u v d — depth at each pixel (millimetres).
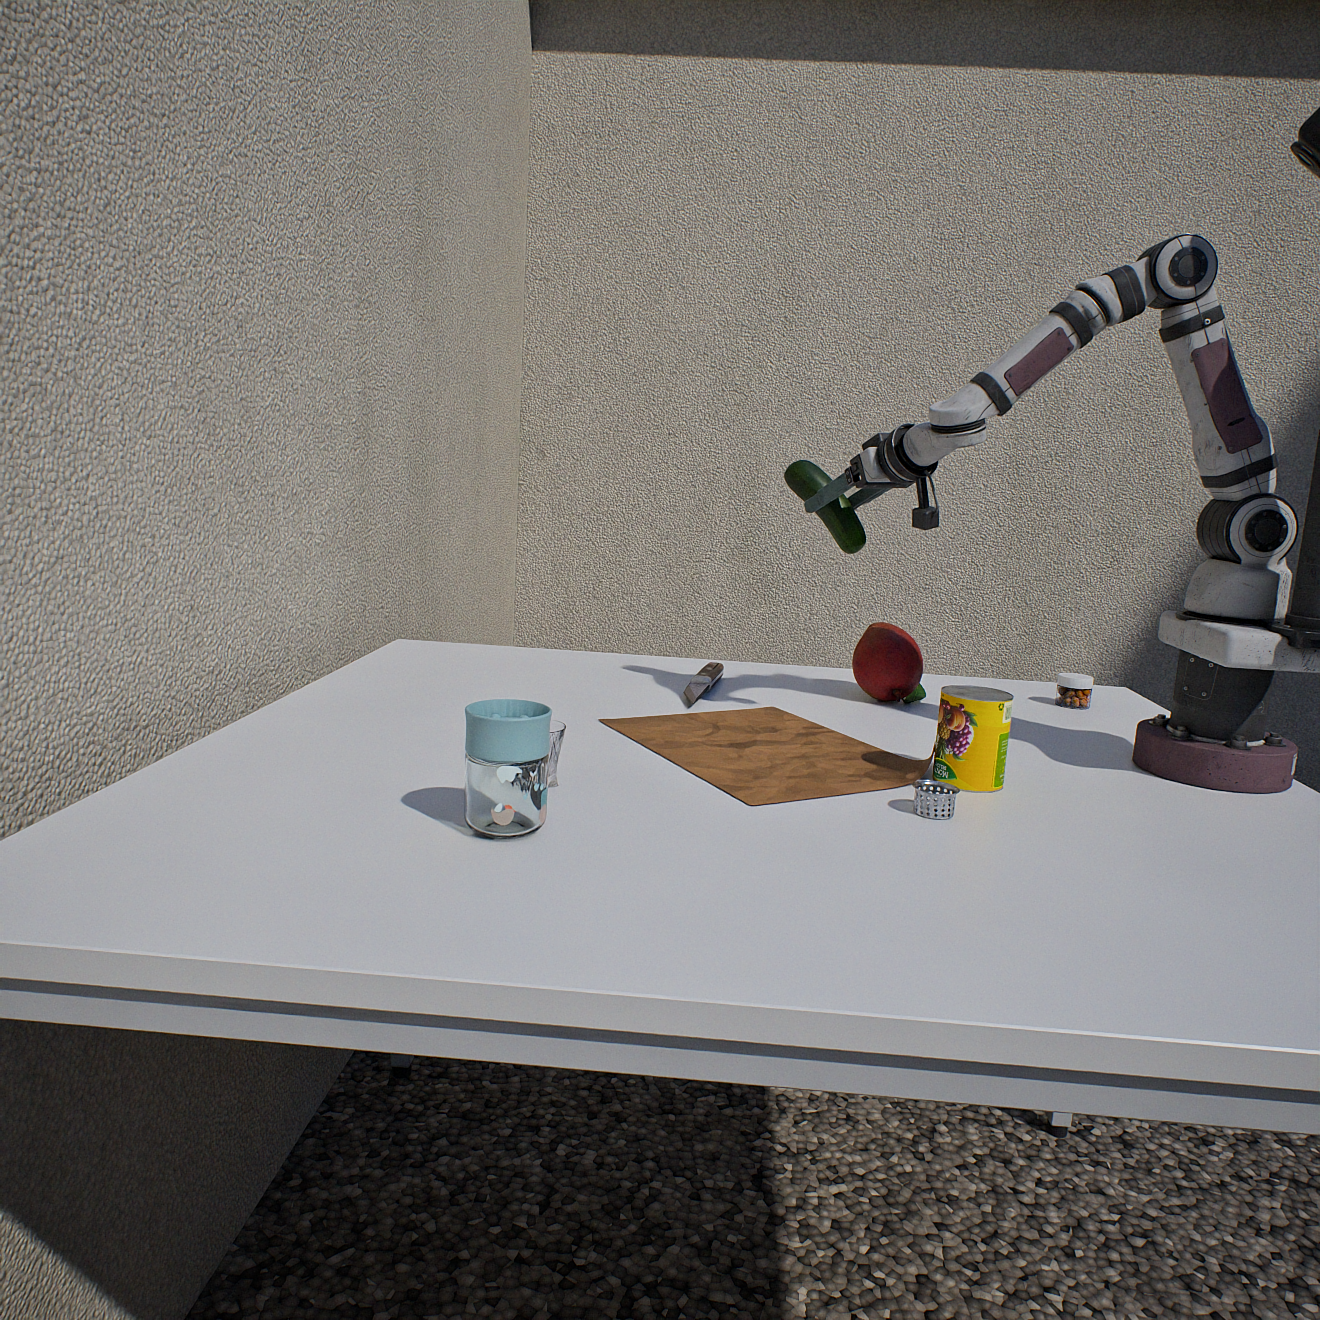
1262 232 3008
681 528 3249
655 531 3255
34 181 937
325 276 1618
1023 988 683
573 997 651
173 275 1179
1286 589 1171
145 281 1124
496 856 859
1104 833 1003
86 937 681
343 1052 1942
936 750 1142
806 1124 1859
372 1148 1730
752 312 3128
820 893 820
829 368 3142
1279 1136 1902
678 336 3153
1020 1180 1742
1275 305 3038
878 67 2995
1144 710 1583
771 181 3063
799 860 888
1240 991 696
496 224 2739
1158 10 2927
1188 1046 630
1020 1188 1722
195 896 751
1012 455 3153
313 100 1530
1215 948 760
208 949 674
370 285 1820
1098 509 3164
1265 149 2971
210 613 1318
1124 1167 1790
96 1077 1129
